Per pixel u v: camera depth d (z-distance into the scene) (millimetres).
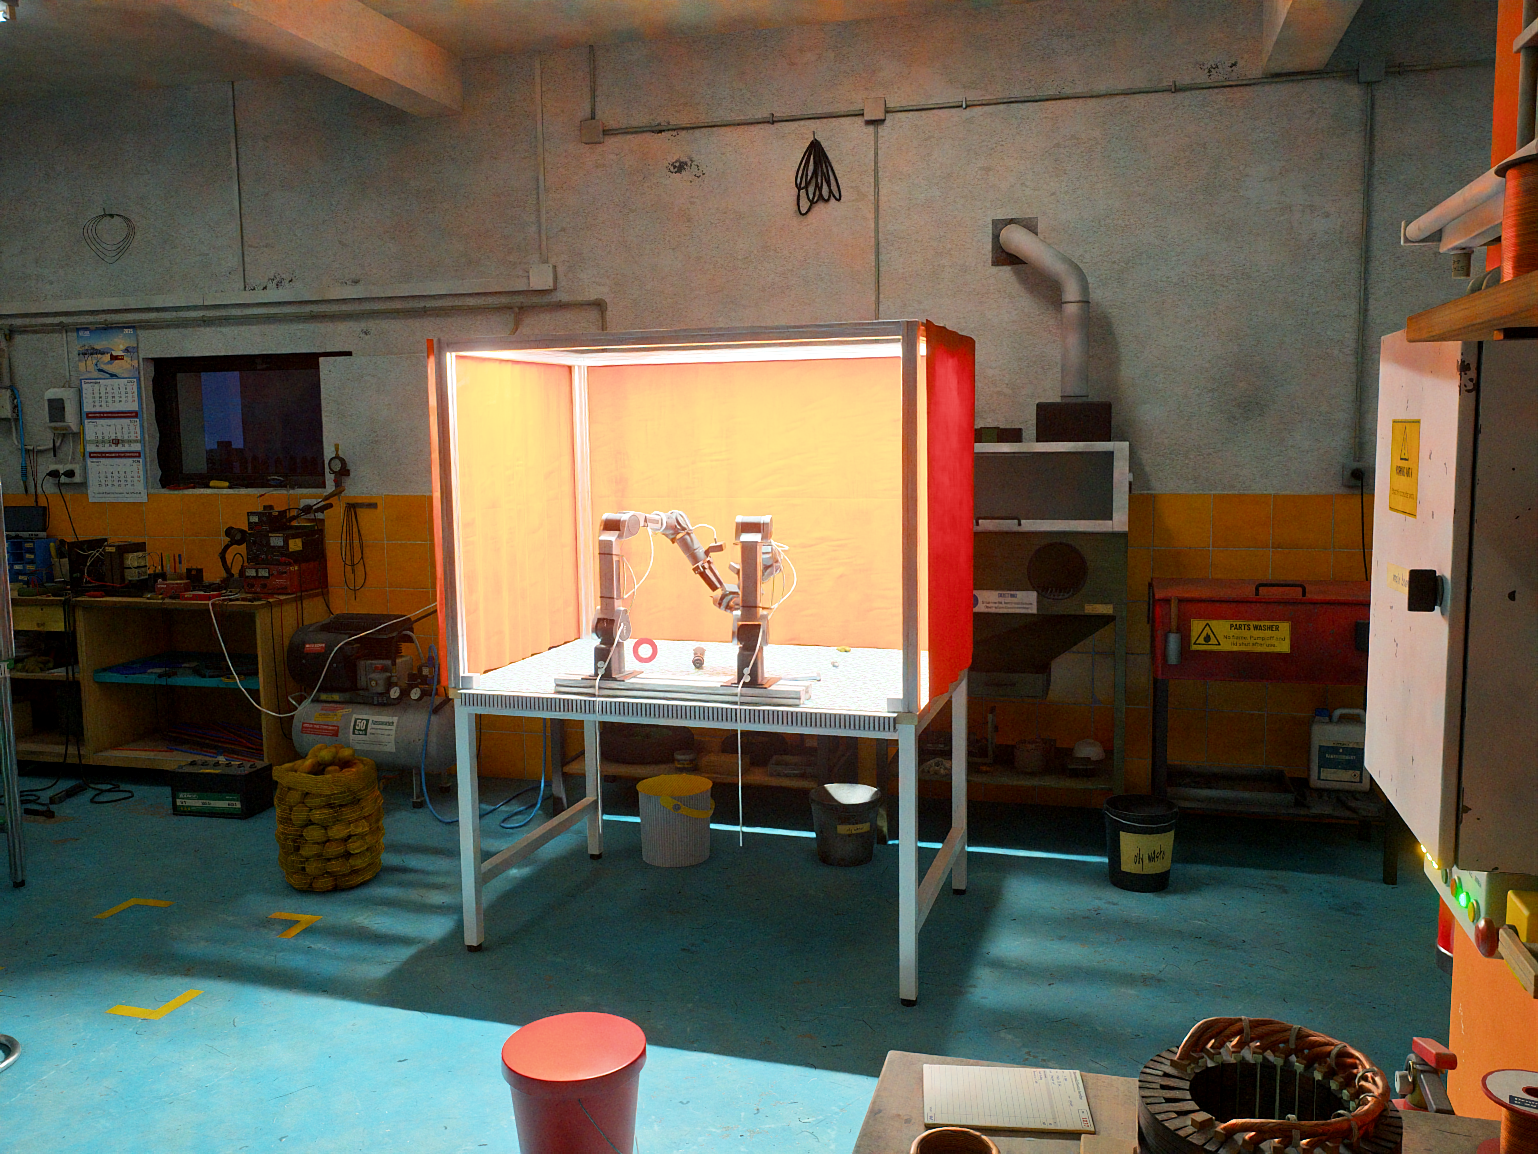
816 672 3539
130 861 4425
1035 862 4285
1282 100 4443
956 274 4799
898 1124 1124
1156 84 4543
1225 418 4607
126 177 5701
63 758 5444
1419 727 1372
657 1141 2641
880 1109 1149
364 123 5367
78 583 5454
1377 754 1587
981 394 4825
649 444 4216
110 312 5803
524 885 4137
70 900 4061
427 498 5366
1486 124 4288
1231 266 4545
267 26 4084
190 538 5817
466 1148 2625
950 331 3391
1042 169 4677
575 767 4818
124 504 5891
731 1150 2605
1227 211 4529
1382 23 4336
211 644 5781
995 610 4292
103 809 5046
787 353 3990
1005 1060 2957
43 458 5990
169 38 4900
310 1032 3143
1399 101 4348
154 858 4453
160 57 5145
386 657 5042
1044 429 4504
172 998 3344
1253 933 3667
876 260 4852
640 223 5100
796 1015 3197
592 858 4377
